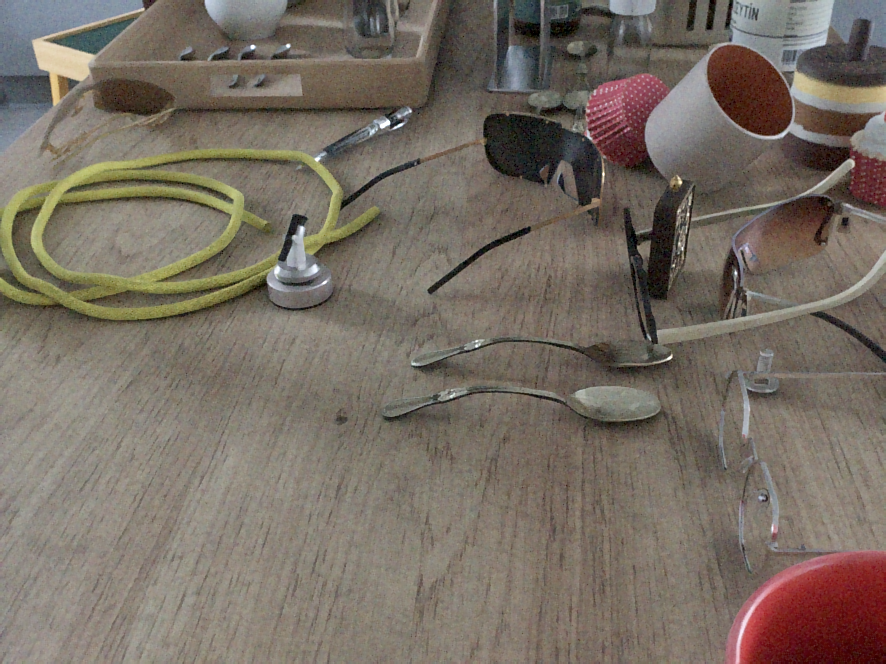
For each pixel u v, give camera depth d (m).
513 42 1.074
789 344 0.584
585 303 0.630
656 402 0.532
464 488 0.491
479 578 0.442
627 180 0.777
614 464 0.502
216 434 0.534
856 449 0.505
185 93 0.927
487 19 1.148
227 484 0.500
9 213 0.744
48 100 3.181
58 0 2.925
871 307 0.614
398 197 0.767
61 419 0.550
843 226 0.646
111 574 0.452
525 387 0.558
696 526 0.464
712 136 0.690
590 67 0.998
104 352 0.603
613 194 0.757
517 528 0.467
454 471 0.502
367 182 0.792
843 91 0.739
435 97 0.944
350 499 0.488
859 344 0.581
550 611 0.425
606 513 0.473
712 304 0.623
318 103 0.923
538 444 0.517
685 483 0.488
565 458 0.507
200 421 0.544
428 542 0.462
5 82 3.156
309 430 0.534
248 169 0.821
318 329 0.616
